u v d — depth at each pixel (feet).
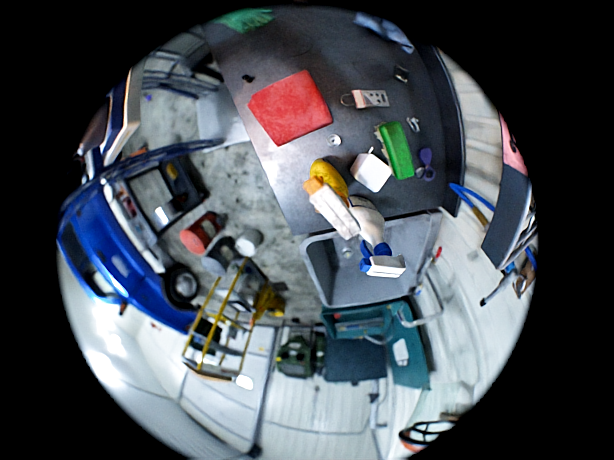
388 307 3.114
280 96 0.692
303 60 0.465
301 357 8.908
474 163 0.430
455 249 1.057
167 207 3.820
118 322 12.011
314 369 8.457
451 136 0.486
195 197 4.051
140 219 2.253
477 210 0.477
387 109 0.650
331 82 0.597
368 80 0.509
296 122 0.837
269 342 12.021
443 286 1.331
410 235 1.770
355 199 1.137
